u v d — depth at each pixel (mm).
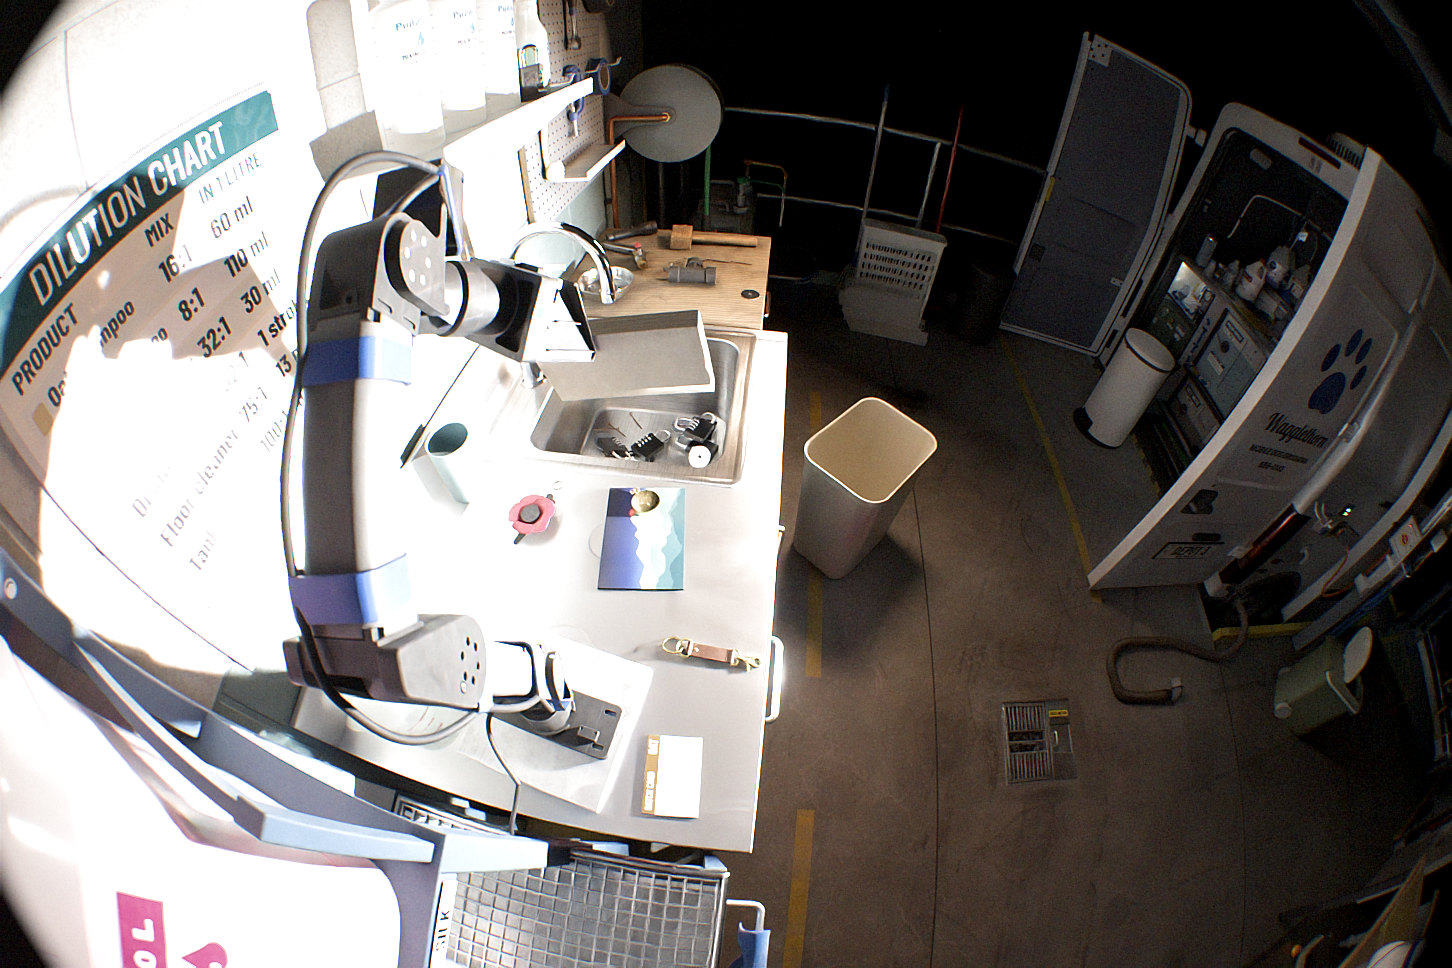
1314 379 822
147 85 118
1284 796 1064
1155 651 1590
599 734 601
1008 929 1023
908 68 6952
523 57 581
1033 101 6824
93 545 198
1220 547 1532
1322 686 1063
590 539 805
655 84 1232
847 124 2177
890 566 1822
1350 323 634
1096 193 2028
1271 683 1426
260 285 377
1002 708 1488
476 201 804
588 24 955
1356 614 1059
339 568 215
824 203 2560
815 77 7398
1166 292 2250
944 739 1430
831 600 1730
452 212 282
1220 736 1321
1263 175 1388
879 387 2438
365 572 215
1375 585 995
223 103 223
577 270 1376
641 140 1385
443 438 791
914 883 1151
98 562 204
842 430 1627
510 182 907
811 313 2812
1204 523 1398
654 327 457
